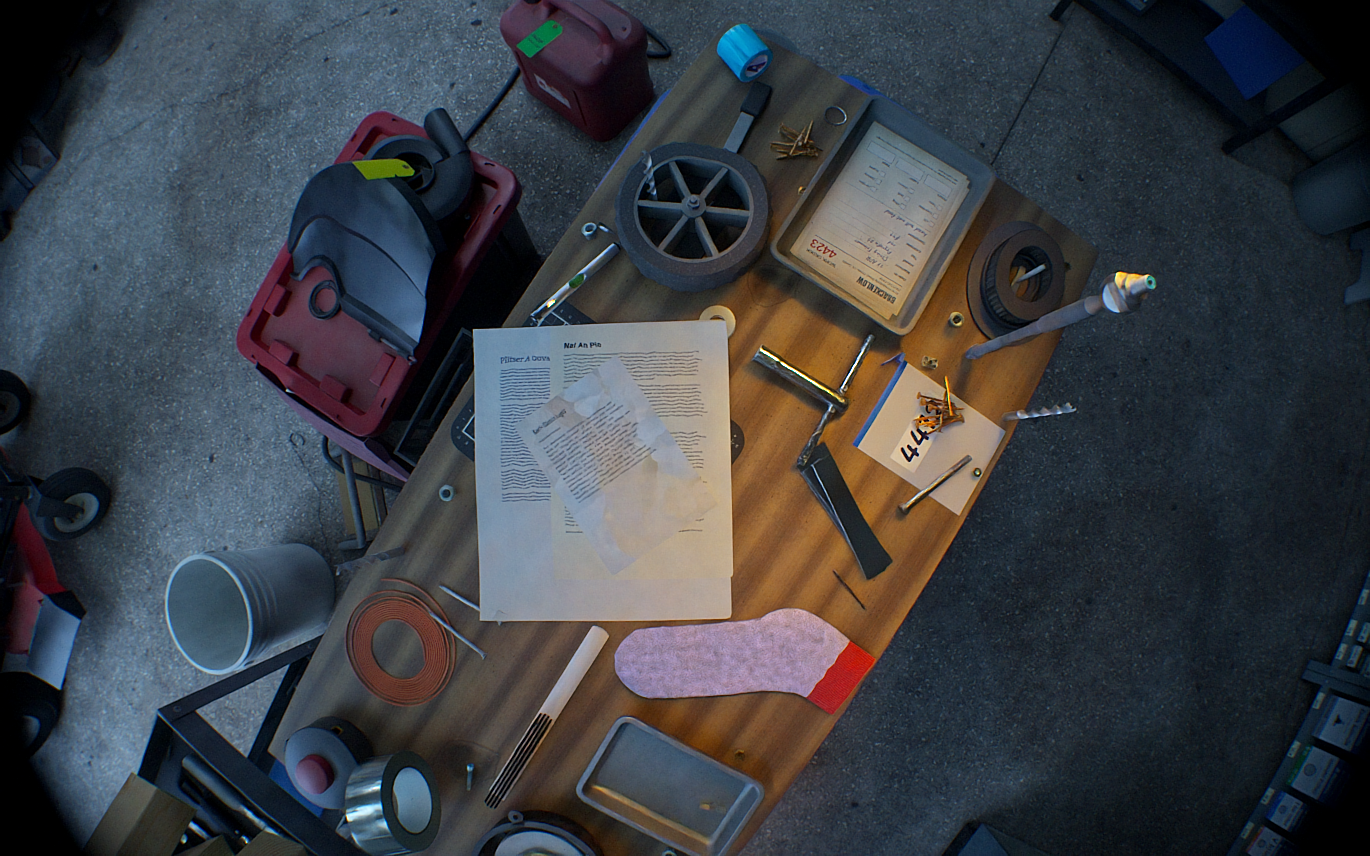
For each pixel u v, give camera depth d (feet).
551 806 2.025
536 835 1.938
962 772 4.721
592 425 2.090
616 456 2.084
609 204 2.152
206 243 5.013
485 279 4.279
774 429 2.104
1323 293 4.974
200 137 5.086
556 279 2.136
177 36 5.179
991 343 1.907
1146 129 5.067
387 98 5.085
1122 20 4.665
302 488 4.873
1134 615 4.793
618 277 2.136
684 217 1.991
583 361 2.105
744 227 2.091
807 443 2.057
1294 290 4.974
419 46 5.118
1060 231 2.147
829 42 5.103
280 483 4.875
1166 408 4.902
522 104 5.069
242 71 5.129
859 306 2.029
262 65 5.129
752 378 2.114
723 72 2.184
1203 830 4.646
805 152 2.132
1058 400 4.907
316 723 1.935
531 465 2.086
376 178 3.081
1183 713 4.731
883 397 2.096
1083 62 5.108
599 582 2.067
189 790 2.084
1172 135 5.066
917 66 5.090
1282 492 4.851
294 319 3.789
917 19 5.124
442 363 3.940
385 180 3.135
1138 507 4.850
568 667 1.990
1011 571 4.824
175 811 1.942
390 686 2.044
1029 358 2.118
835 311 2.127
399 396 3.731
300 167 5.050
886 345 2.120
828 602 2.069
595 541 2.067
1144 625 4.787
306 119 5.081
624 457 2.084
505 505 2.081
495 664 2.057
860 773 4.727
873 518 2.086
